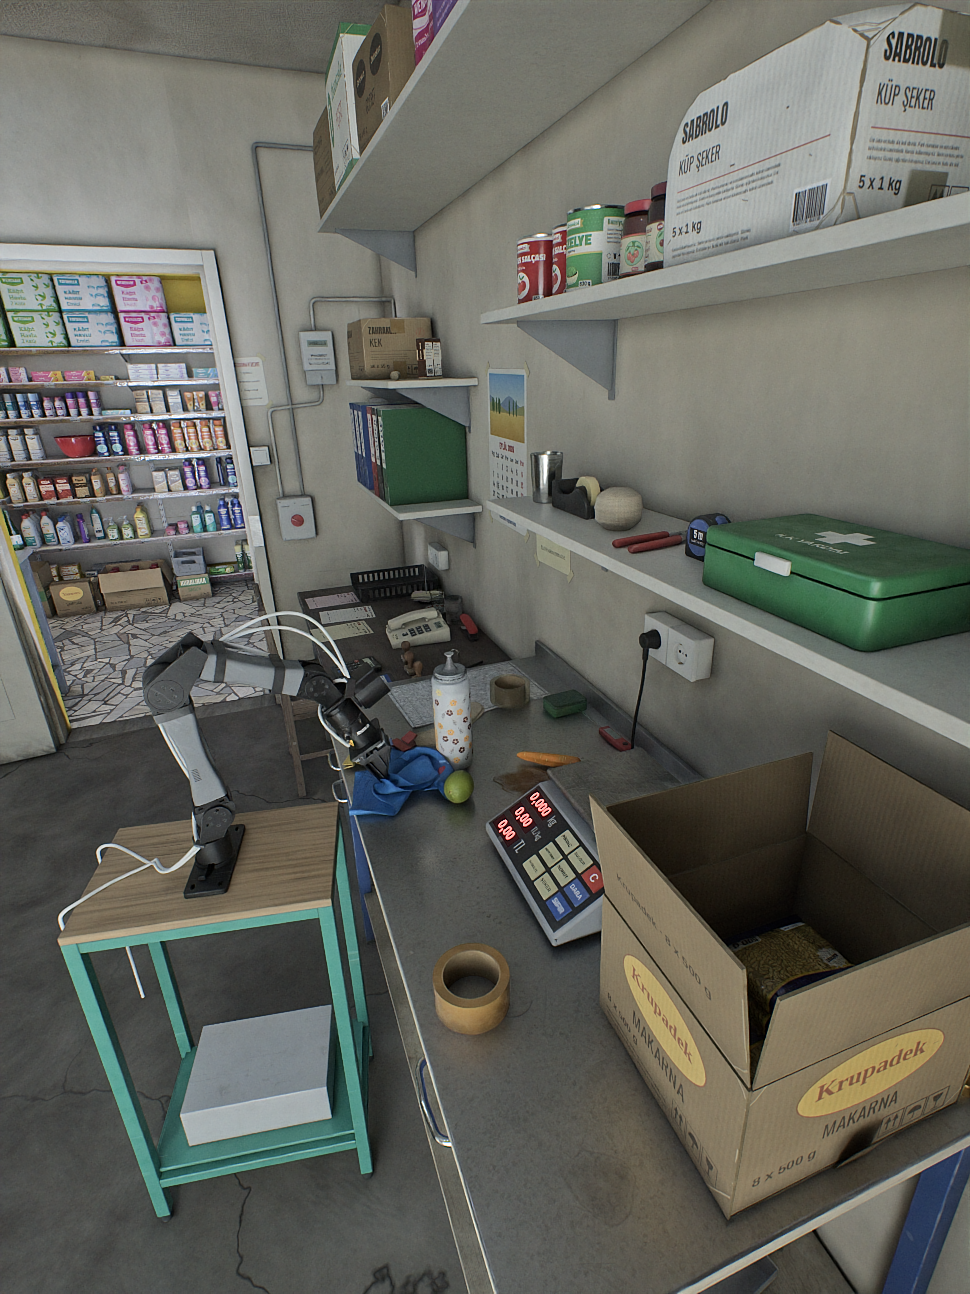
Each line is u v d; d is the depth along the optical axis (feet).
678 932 2.078
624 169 4.031
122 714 11.668
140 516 17.538
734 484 3.565
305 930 7.018
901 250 1.902
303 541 10.983
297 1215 4.680
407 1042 5.117
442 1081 2.667
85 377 16.076
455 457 7.557
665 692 4.524
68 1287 4.378
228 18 7.514
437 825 4.148
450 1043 2.813
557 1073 2.683
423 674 6.986
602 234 3.338
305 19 7.568
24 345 15.465
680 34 3.429
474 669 6.249
